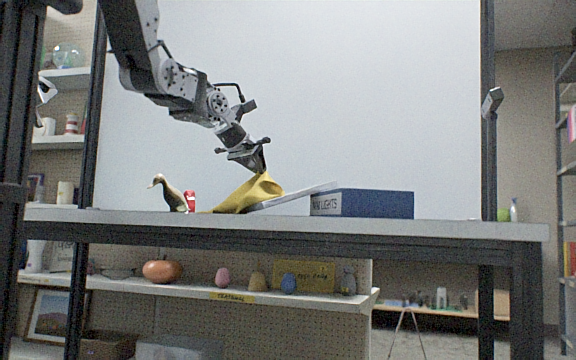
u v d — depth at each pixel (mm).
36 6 705
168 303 2309
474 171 1504
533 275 718
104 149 1952
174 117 913
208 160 1799
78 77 2432
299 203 1668
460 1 1584
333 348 2039
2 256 653
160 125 1883
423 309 3675
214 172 1785
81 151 2585
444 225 757
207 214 887
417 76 1597
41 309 2498
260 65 1782
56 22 2757
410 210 929
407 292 4202
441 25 1593
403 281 4224
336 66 1689
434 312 3610
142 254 2387
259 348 2140
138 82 780
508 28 3784
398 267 4253
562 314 3235
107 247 2457
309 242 841
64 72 2374
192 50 1882
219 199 1764
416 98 1588
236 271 2221
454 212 1507
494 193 1133
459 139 1530
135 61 747
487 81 1496
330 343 2046
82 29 2690
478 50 1546
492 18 1507
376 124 1619
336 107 1670
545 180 3975
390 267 4274
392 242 788
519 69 4147
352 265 1996
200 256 2287
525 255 733
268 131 1738
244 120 1773
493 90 1092
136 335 2266
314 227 821
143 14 715
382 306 3744
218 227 877
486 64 1503
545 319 3848
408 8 1635
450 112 1549
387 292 4255
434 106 1567
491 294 1398
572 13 3491
